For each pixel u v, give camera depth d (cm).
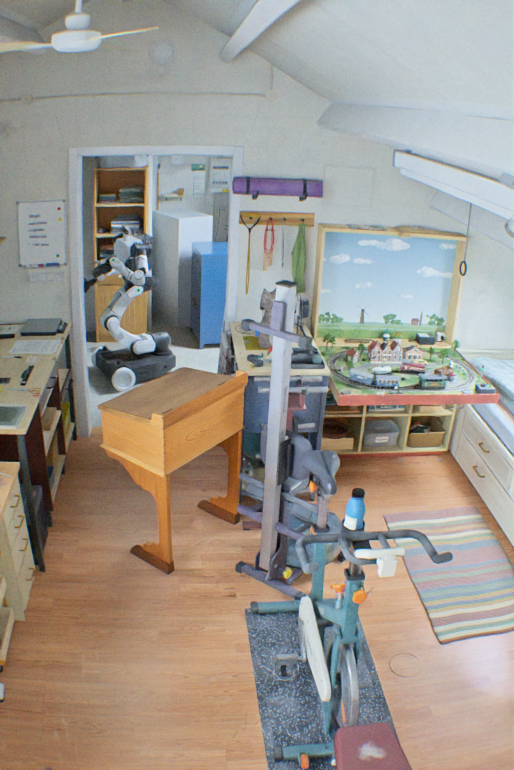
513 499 372.1
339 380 392.6
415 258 439.6
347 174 409.7
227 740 242.4
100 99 369.6
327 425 470.3
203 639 297.6
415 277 445.7
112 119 376.4
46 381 345.9
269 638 299.5
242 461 392.5
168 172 715.9
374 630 307.5
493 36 116.2
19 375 347.4
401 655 291.3
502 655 288.3
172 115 380.4
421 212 426.1
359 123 305.2
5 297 417.2
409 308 455.3
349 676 216.5
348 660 220.4
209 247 623.2
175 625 305.0
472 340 472.7
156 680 270.9
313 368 374.3
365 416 445.9
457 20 120.9
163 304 700.0
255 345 404.0
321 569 278.0
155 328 683.6
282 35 261.7
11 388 329.9
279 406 284.3
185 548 361.5
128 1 338.7
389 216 425.2
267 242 424.2
